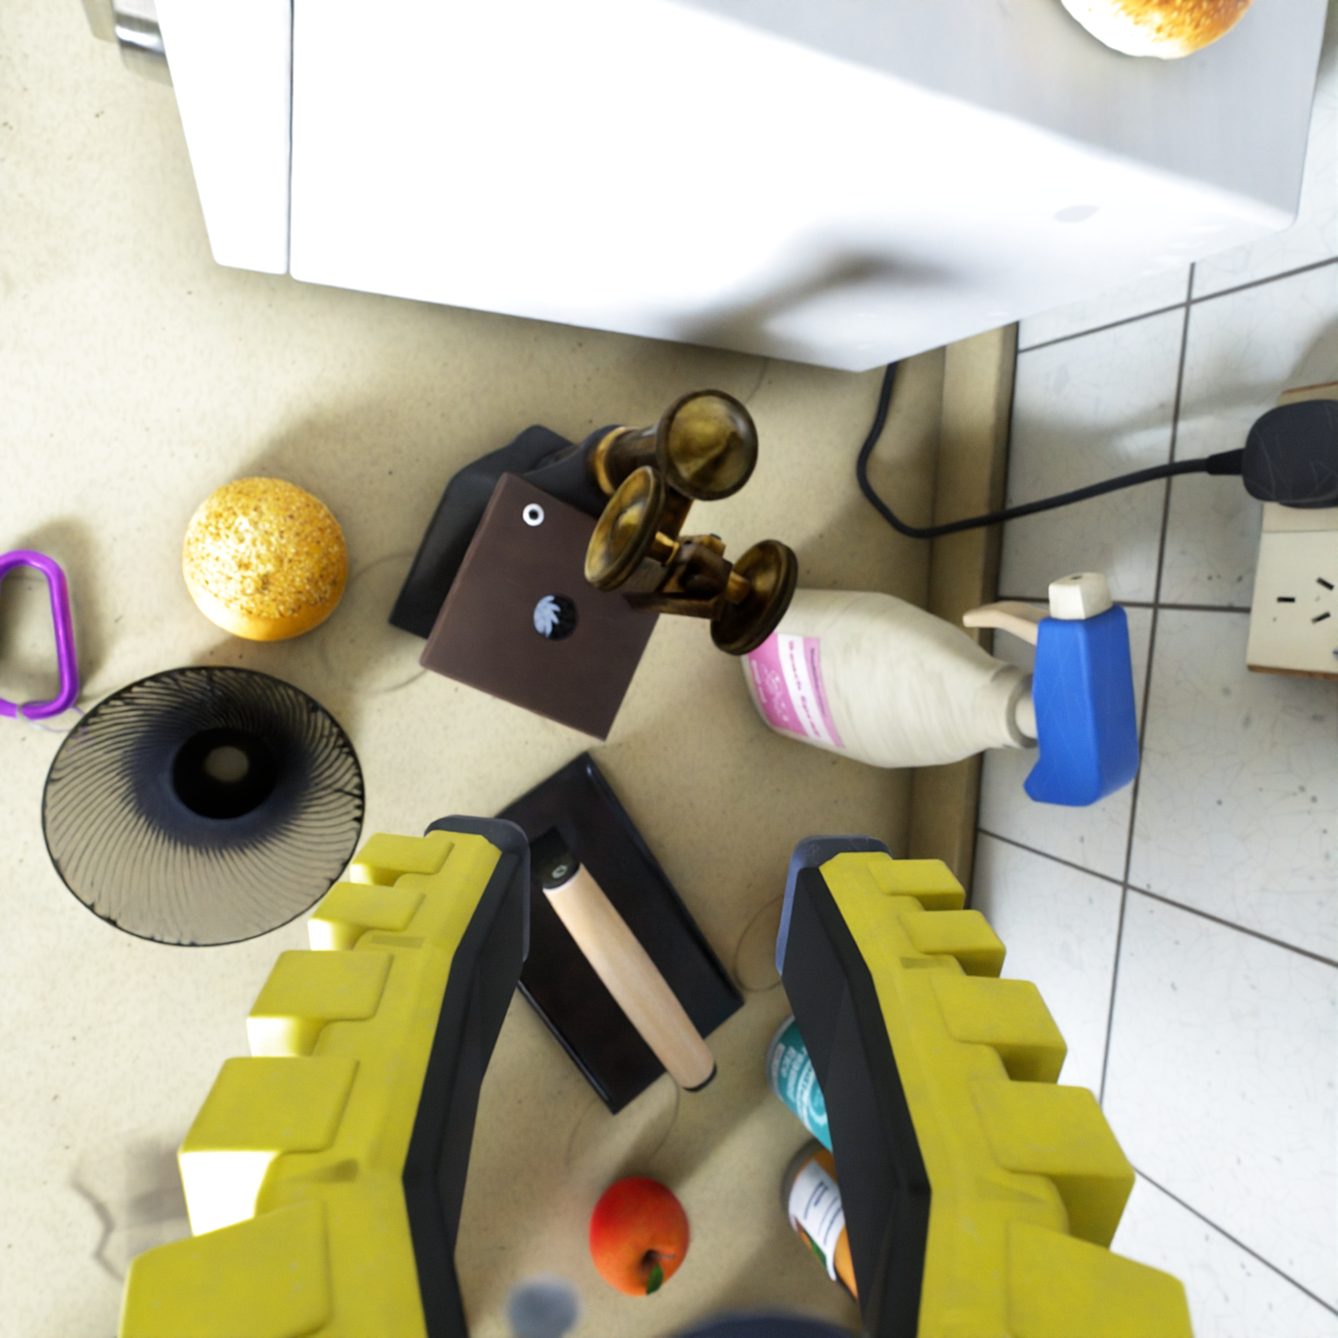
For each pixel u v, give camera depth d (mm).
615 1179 553
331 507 435
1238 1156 417
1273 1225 403
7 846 397
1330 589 352
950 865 576
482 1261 522
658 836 535
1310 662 357
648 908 534
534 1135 526
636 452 331
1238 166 288
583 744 507
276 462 422
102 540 397
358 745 455
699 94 235
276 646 433
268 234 350
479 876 103
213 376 407
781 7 215
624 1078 543
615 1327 568
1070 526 502
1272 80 289
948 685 389
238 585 392
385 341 435
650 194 298
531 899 502
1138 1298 61
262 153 281
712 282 383
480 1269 522
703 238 334
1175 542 443
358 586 445
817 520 552
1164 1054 451
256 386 414
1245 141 287
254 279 408
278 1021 79
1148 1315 60
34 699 389
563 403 476
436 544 440
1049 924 519
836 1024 96
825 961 101
